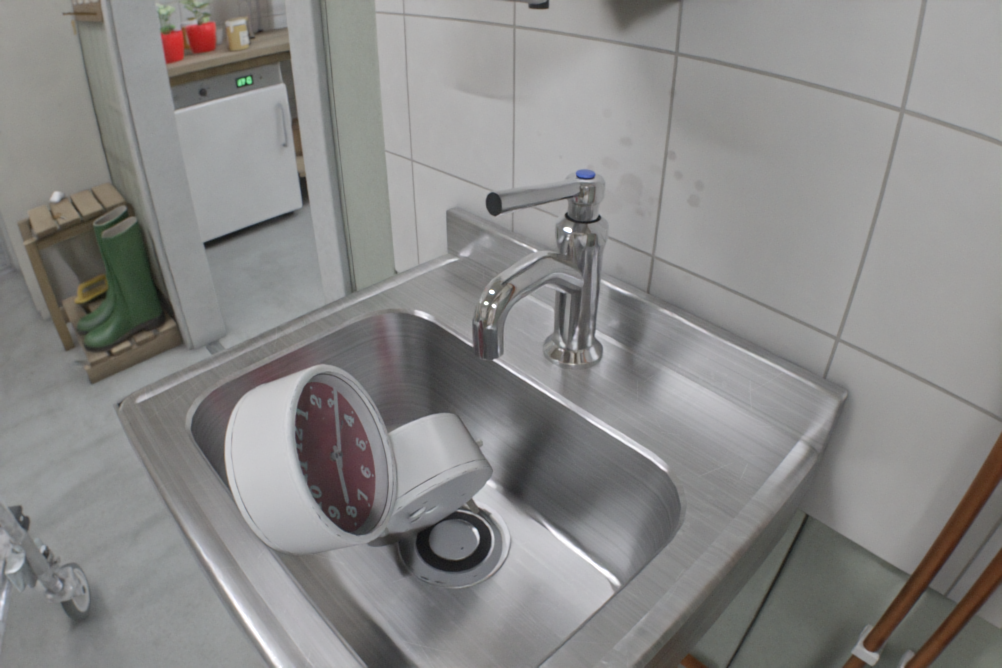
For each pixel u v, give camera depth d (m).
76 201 1.967
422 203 0.666
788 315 0.401
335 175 0.790
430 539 0.496
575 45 0.440
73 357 1.963
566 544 0.495
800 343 0.402
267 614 0.307
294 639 0.297
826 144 0.336
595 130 0.460
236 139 2.478
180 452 0.405
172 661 1.110
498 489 0.544
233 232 2.757
